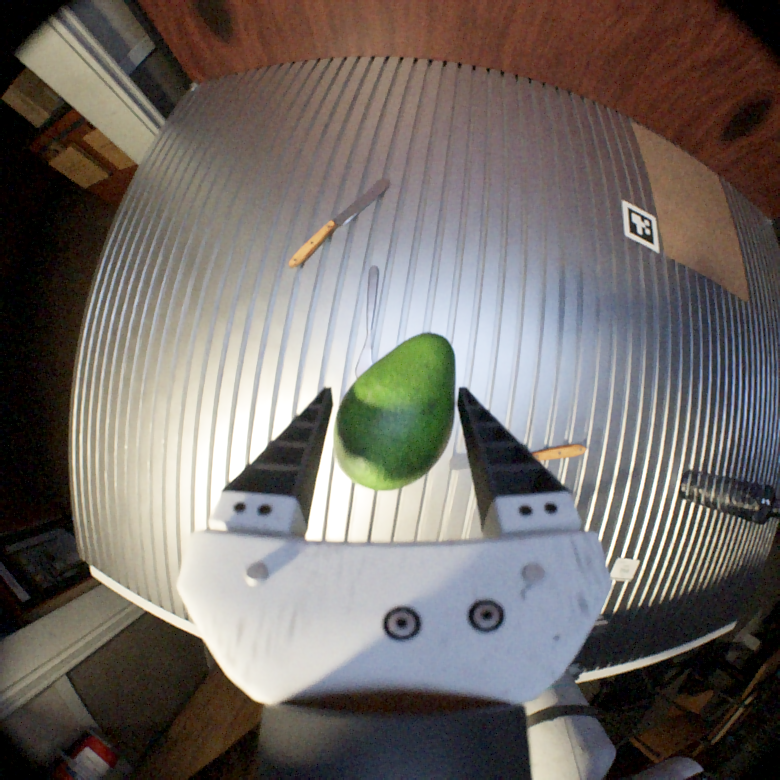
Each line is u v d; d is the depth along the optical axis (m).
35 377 1.245
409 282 0.477
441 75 0.484
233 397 0.472
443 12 0.321
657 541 0.444
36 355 1.248
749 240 0.441
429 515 0.459
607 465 0.451
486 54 0.426
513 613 0.058
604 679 1.111
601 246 0.457
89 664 0.407
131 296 0.482
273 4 0.280
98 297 0.486
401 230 0.467
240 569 0.067
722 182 0.445
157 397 0.485
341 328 0.467
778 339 0.435
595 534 0.075
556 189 0.460
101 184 0.821
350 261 0.468
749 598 0.424
